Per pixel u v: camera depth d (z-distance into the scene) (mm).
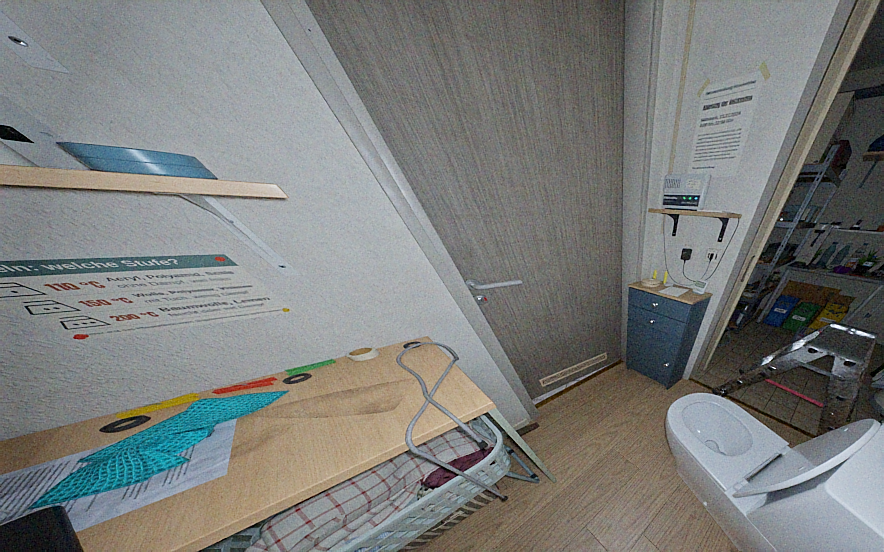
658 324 1244
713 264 1075
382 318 592
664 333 1255
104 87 283
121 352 380
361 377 507
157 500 291
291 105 367
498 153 673
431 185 622
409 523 534
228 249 396
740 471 757
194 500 294
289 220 422
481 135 629
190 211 357
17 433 357
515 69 600
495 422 1103
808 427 1378
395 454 379
